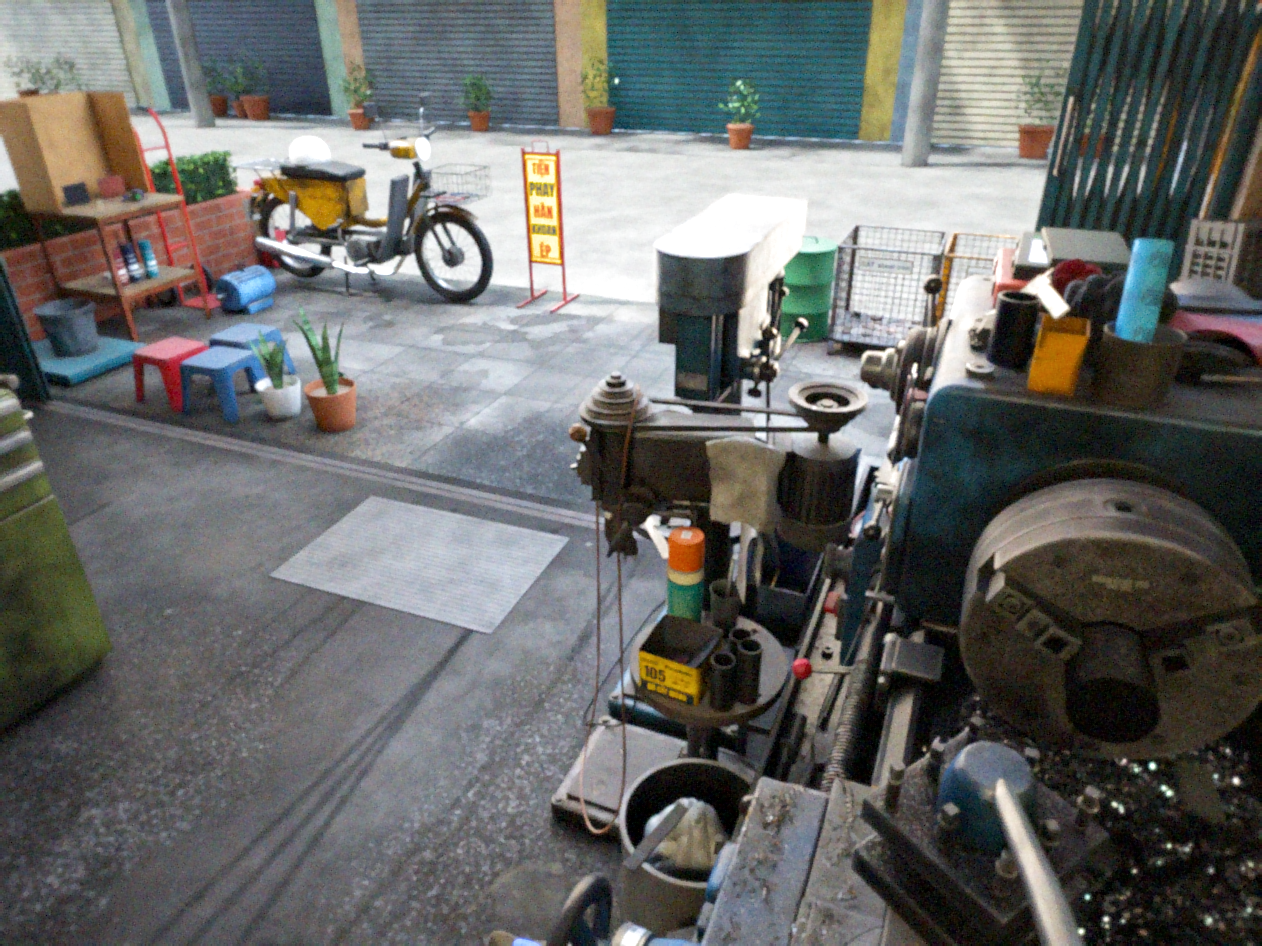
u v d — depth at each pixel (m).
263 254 6.158
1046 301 0.982
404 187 5.120
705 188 8.674
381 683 2.404
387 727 2.258
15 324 3.896
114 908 1.813
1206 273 2.037
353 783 2.097
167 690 2.387
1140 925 0.680
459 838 1.957
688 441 1.506
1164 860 0.728
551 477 3.434
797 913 0.732
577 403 4.062
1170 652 0.735
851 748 1.017
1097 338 0.954
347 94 12.658
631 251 6.529
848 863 0.772
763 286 1.891
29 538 2.175
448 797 2.058
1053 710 0.843
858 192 8.426
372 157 10.603
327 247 5.632
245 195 5.994
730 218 1.970
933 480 0.987
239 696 2.364
